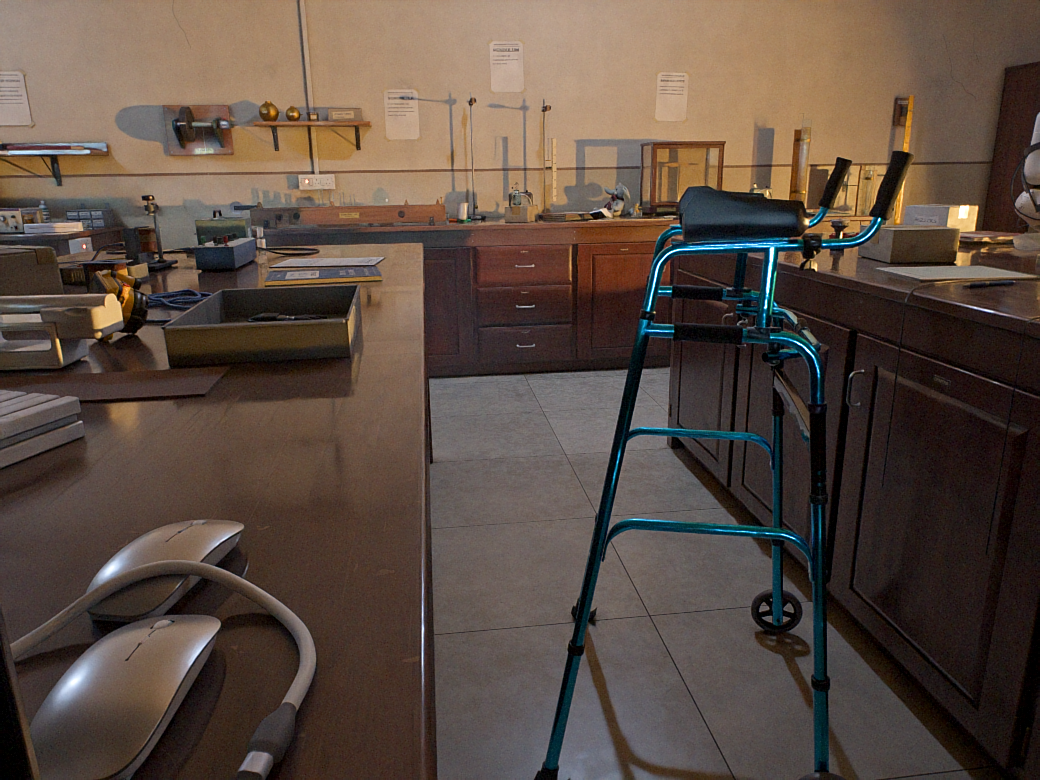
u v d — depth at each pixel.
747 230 1.112
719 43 4.762
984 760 1.462
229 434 0.720
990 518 1.331
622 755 1.489
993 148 5.184
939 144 5.126
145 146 4.494
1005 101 5.054
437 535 2.420
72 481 0.612
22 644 0.382
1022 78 4.903
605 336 4.349
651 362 4.500
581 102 4.749
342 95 4.559
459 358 4.273
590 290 4.265
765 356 1.187
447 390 4.075
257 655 0.384
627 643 1.845
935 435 1.466
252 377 0.929
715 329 1.179
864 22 4.843
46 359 0.973
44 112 4.376
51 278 1.449
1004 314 1.275
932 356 1.497
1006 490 1.291
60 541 0.509
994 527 1.322
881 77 4.952
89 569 0.472
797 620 1.847
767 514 2.234
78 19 4.273
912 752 1.485
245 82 4.471
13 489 0.598
